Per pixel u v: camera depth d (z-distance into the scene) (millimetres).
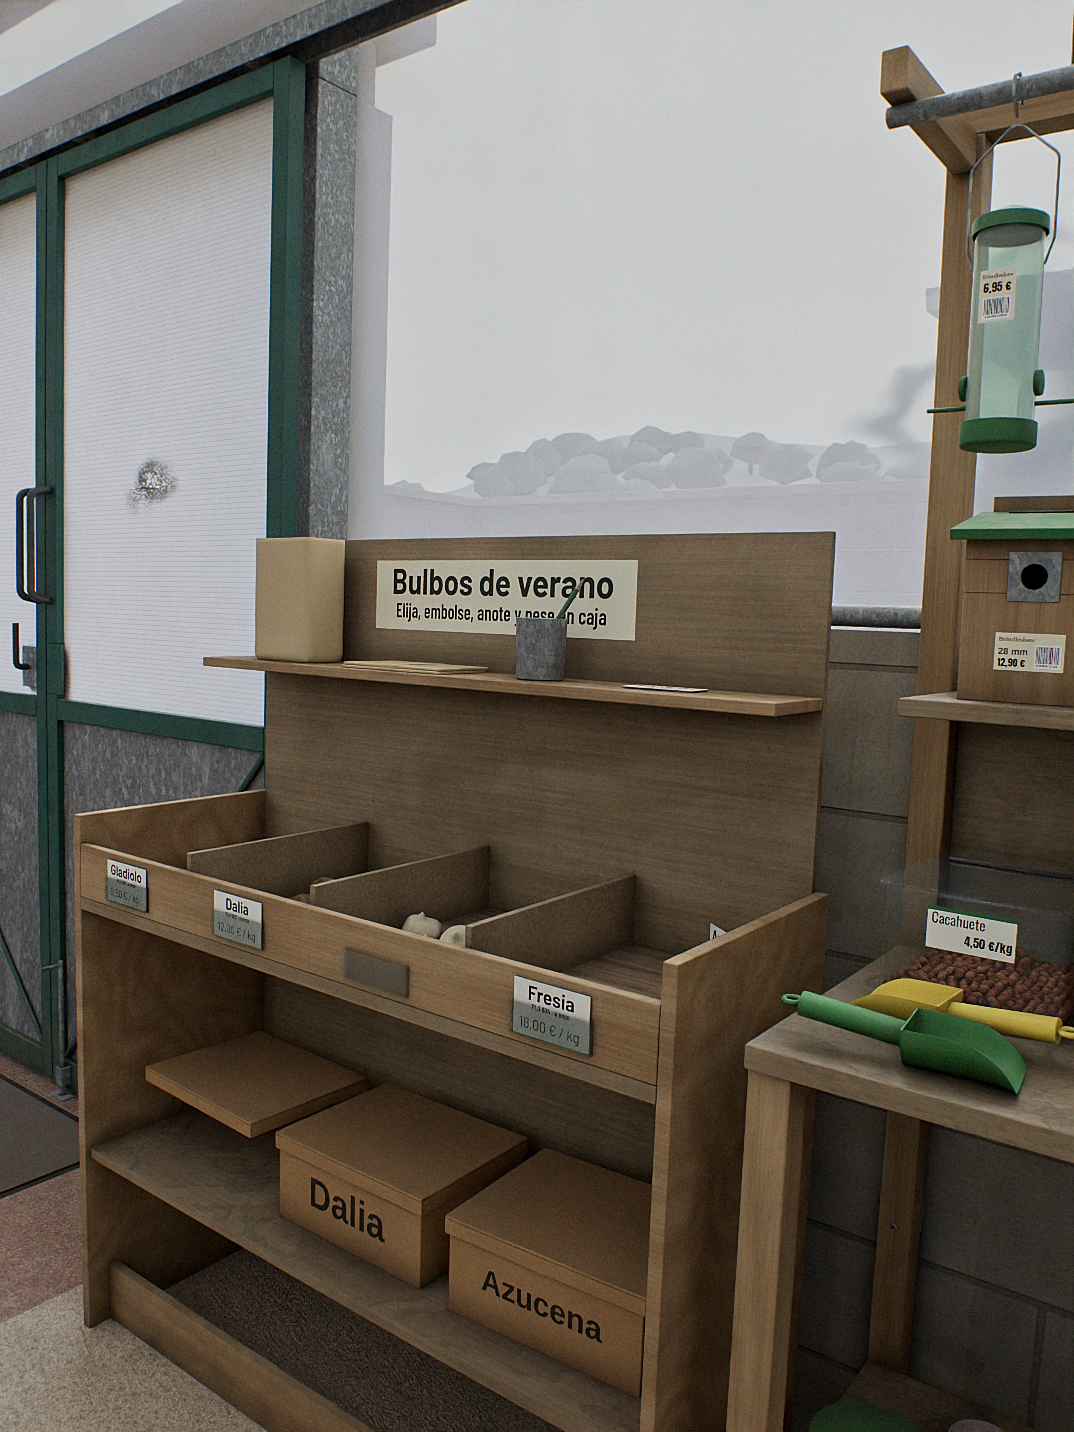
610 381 1819
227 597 2226
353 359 2173
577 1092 1628
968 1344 1449
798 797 1392
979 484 1477
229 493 2205
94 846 1714
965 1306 1449
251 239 2124
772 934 1259
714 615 1449
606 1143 1602
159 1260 1912
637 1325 1244
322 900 1432
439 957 1277
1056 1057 1054
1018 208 1046
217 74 2110
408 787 1800
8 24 2889
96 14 2641
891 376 1540
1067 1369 1374
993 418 1066
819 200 1588
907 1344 1470
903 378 1530
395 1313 1391
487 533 1994
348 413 2184
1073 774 1314
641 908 1543
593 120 1809
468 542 1694
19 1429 1575
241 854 1651
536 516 1926
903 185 1514
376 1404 1663
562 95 1843
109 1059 1802
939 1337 1472
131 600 2430
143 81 2540
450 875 1633
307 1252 1518
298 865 1742
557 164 1857
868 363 1558
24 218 2619
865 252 1551
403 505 2114
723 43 1662
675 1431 1174
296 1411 1553
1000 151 1434
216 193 2180
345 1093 1760
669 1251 1124
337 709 1890
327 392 2136
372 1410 1650
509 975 1215
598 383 1833
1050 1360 1386
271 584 1810
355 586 1847
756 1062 1063
